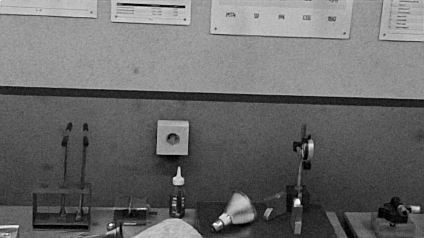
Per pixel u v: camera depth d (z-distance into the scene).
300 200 2.255
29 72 2.206
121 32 2.191
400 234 2.230
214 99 2.268
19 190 2.308
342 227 2.419
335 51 2.251
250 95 2.272
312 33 2.228
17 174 2.293
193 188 2.346
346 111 2.308
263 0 2.190
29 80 2.213
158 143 2.247
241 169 2.338
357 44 2.250
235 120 2.292
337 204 2.395
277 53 2.241
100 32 2.187
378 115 2.319
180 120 2.280
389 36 2.246
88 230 2.182
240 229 2.141
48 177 2.303
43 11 2.156
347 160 2.354
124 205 2.225
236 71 2.248
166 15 2.183
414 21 2.239
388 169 2.372
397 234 2.229
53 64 2.204
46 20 2.167
